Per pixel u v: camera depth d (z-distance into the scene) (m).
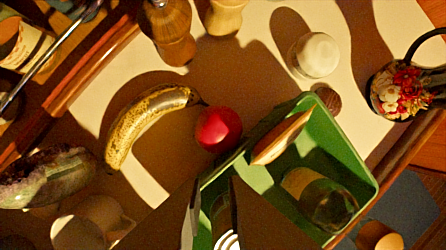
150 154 0.310
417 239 1.385
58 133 0.297
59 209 0.289
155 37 0.186
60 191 0.202
